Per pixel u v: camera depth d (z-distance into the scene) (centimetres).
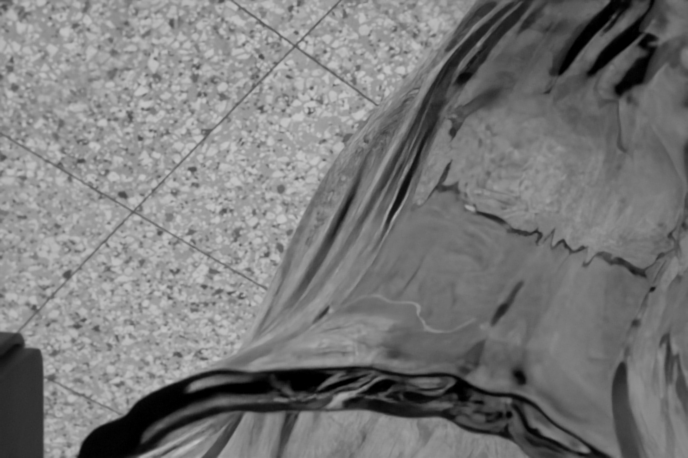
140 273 164.8
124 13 140.9
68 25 140.6
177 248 163.3
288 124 154.2
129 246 161.7
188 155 154.5
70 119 148.4
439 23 148.9
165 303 168.8
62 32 141.0
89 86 146.0
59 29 140.7
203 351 175.4
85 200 156.1
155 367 175.8
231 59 147.1
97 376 175.1
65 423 179.8
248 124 153.2
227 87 149.4
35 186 153.4
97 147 151.5
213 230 162.5
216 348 175.5
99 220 158.4
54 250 160.1
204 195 158.7
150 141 152.3
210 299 169.7
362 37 148.3
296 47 147.6
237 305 171.2
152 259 163.7
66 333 169.1
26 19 139.2
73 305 166.3
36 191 153.9
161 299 168.2
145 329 171.1
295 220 163.7
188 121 151.5
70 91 146.0
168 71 146.7
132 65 145.3
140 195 157.0
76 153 151.5
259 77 149.3
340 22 146.5
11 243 158.2
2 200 153.9
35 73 143.7
